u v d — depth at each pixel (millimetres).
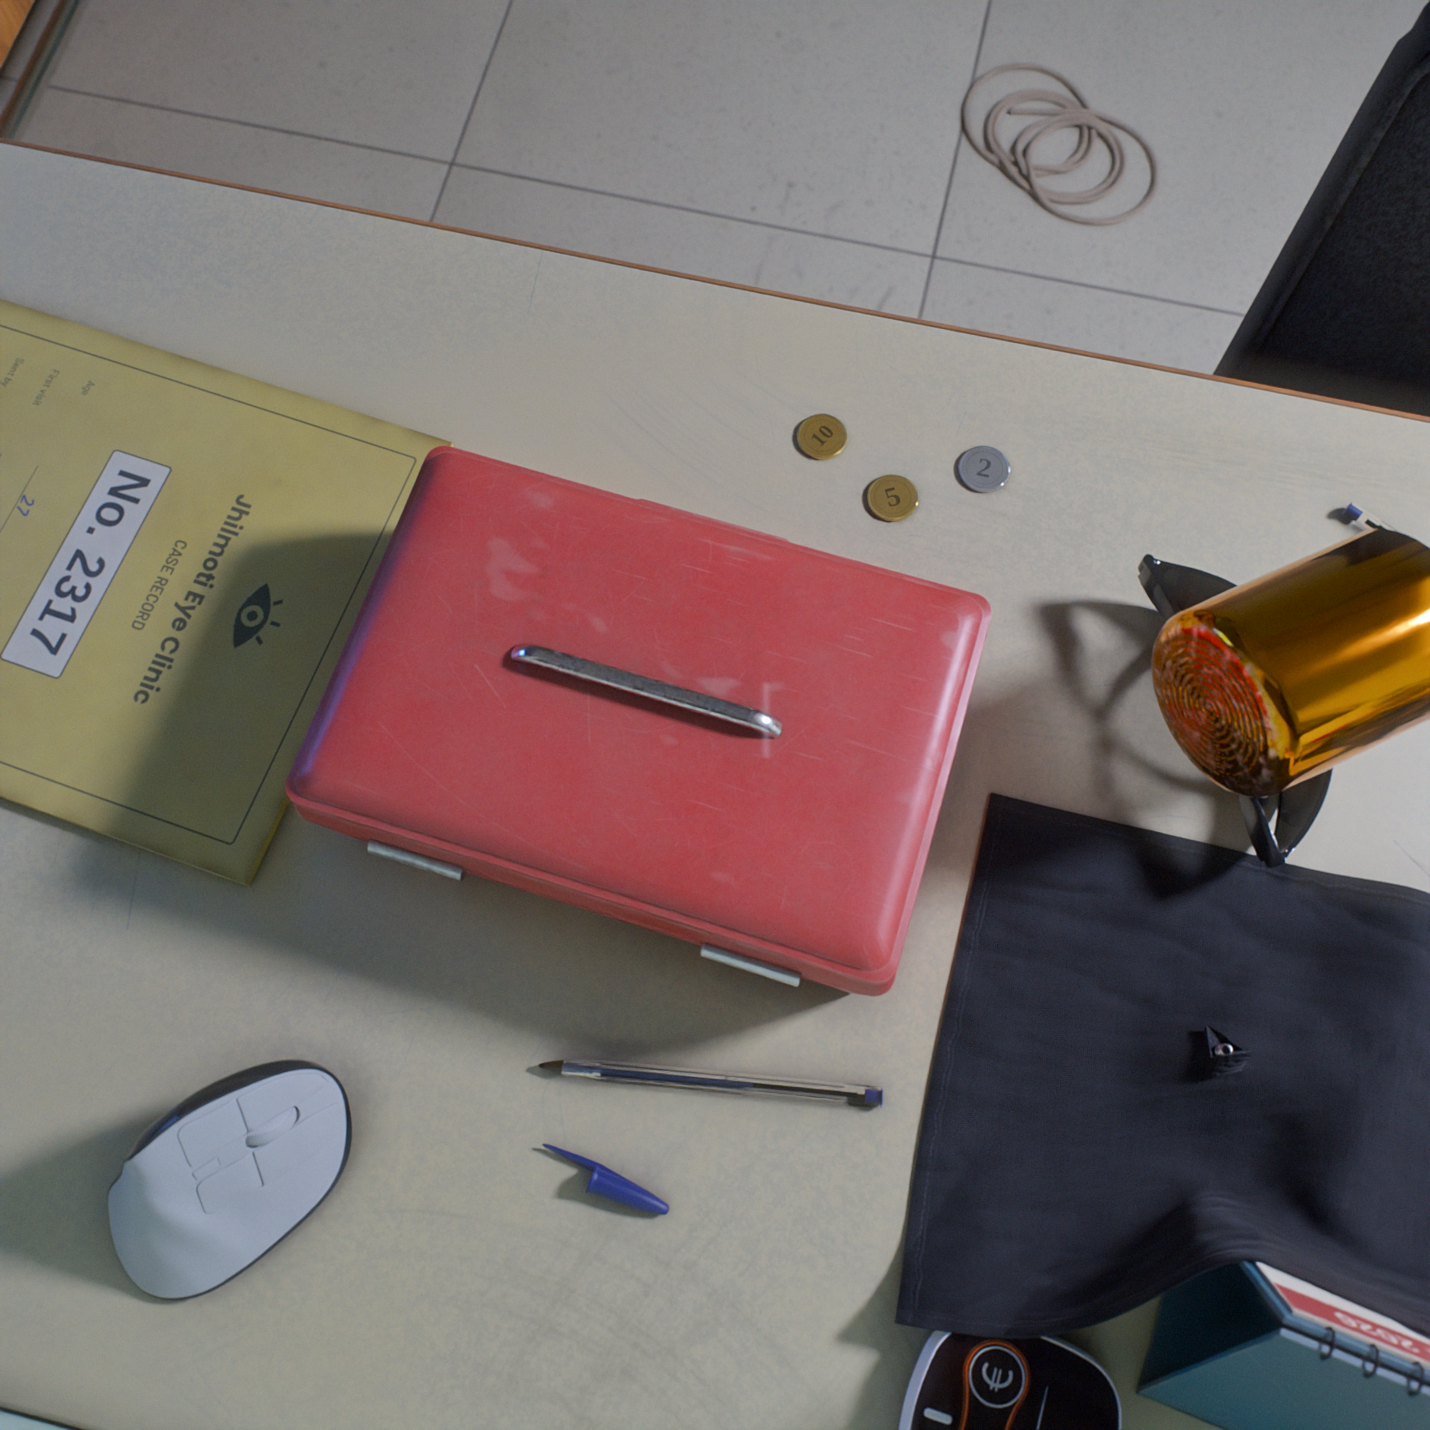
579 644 526
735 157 1634
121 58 1690
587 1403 515
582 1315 525
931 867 580
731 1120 547
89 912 577
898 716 516
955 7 1705
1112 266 1579
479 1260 531
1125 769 594
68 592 619
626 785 508
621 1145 545
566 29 1698
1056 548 629
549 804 506
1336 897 571
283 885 580
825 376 659
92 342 662
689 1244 533
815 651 525
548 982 566
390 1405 515
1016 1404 496
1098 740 598
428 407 656
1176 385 656
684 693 511
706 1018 560
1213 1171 538
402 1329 524
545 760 511
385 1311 526
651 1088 552
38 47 1527
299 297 676
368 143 1645
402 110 1660
